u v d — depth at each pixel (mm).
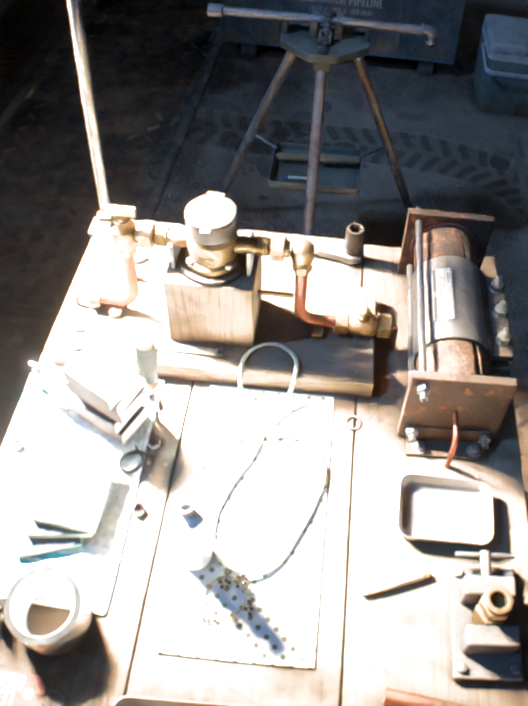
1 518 1019
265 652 925
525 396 2341
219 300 1196
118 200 2869
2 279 2496
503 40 3399
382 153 3271
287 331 1312
